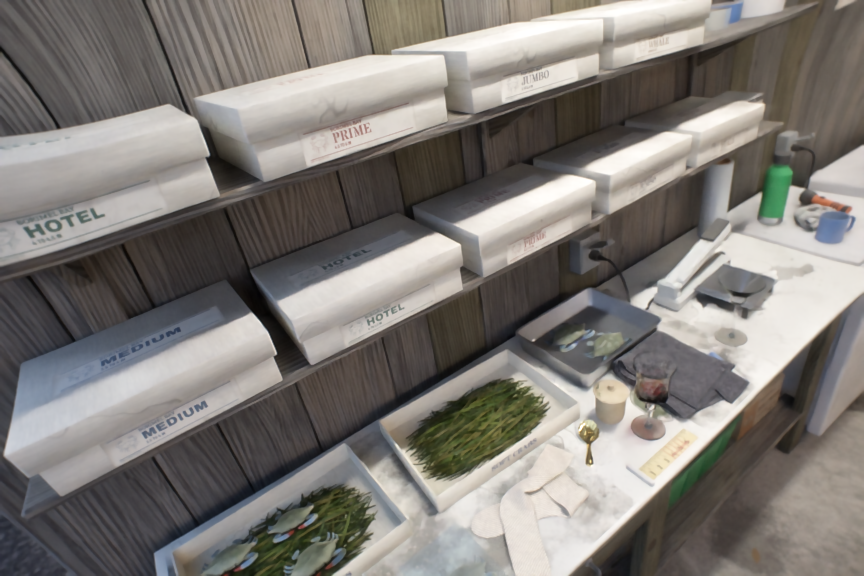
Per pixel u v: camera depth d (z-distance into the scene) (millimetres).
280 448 1205
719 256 1684
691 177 1867
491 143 1224
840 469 1921
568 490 1057
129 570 1085
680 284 1500
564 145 1364
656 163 1229
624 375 1306
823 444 2015
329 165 751
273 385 832
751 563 1673
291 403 1178
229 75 859
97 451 692
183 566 1035
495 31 1019
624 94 1479
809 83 2177
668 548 1522
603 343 1416
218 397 775
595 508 1024
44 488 707
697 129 1325
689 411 1181
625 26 1002
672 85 1601
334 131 730
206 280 962
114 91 771
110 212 601
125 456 718
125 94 780
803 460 1965
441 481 1131
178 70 812
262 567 998
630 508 1012
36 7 703
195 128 617
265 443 1175
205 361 737
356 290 850
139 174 600
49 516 964
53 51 721
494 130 1188
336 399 1253
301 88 703
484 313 1462
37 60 716
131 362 761
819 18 1999
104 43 745
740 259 1732
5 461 876
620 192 1188
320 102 697
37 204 554
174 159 616
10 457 631
